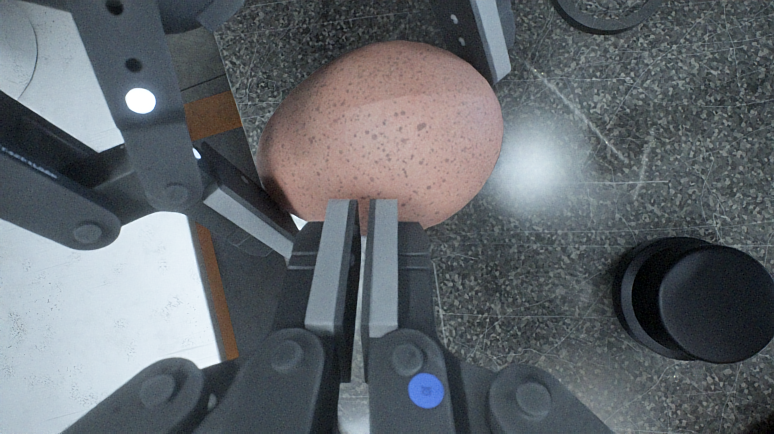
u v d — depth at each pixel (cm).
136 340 42.5
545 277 26.0
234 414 5.9
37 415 42.9
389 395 6.1
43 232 8.4
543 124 26.7
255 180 97.4
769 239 25.1
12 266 44.2
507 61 11.9
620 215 25.9
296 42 28.5
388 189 10.7
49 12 45.9
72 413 42.6
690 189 25.7
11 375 43.4
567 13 26.3
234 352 45.4
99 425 5.9
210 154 10.8
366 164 10.5
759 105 25.7
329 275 8.0
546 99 26.8
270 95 28.4
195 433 6.2
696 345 20.4
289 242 12.1
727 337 20.2
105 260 43.4
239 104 28.5
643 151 26.1
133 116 7.4
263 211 11.2
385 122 10.2
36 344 43.4
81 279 43.5
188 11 7.4
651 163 26.0
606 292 25.7
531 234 26.3
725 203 25.5
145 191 8.9
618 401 25.2
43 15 46.0
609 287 25.7
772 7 26.0
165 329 42.4
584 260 25.9
